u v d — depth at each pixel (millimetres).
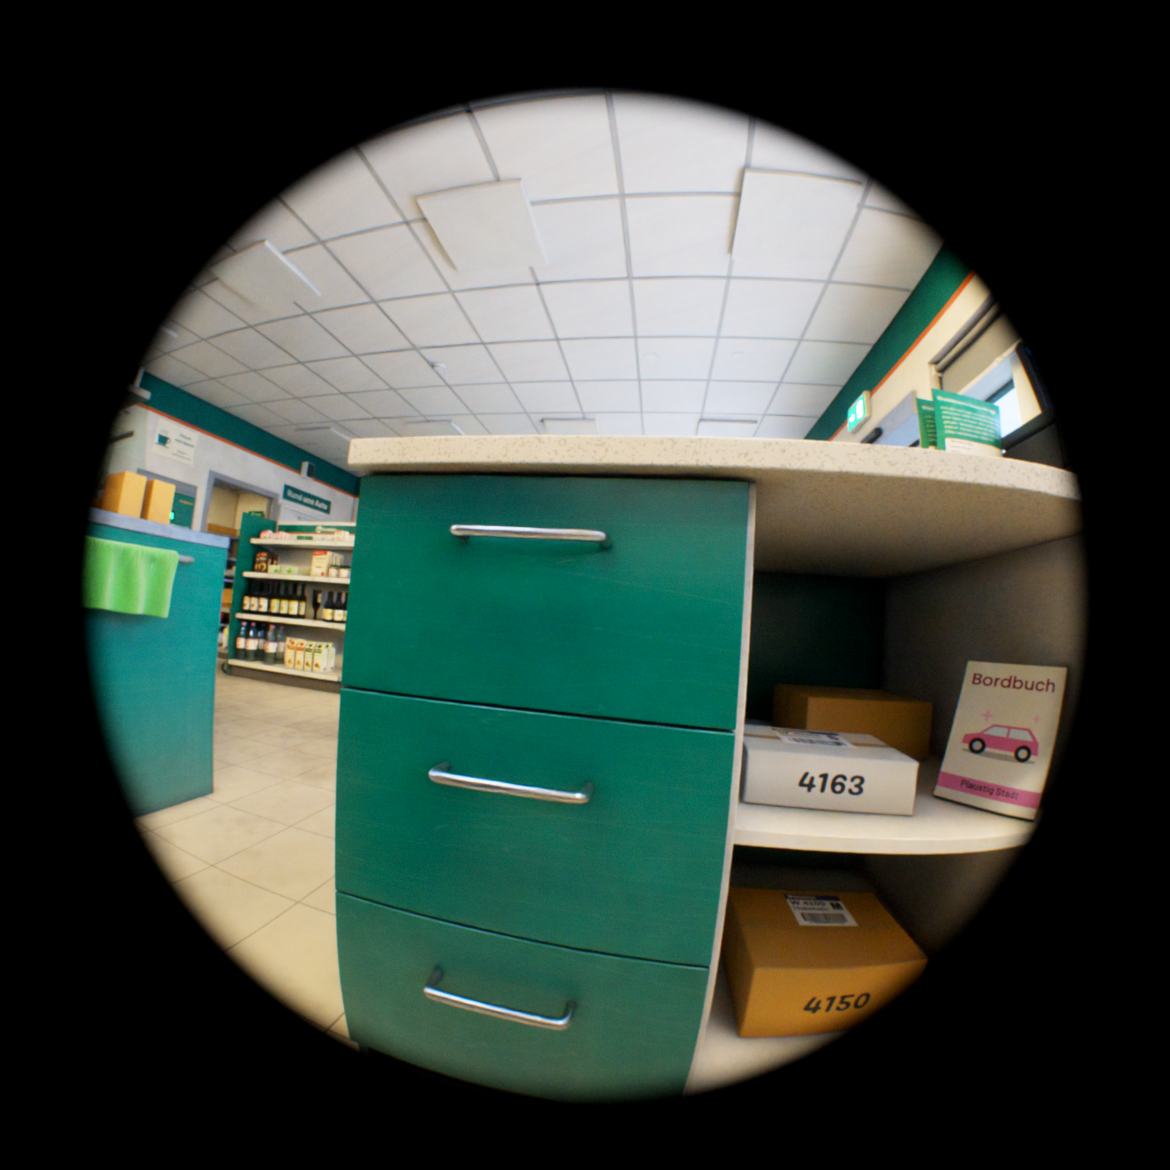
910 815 496
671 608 445
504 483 482
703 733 432
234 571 3531
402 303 2979
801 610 1095
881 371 2881
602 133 1676
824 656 1078
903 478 400
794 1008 526
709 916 418
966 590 741
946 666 787
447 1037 451
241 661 3437
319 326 3230
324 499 6668
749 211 2003
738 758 443
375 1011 467
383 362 3788
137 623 1097
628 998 423
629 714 444
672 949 421
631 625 450
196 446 4450
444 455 473
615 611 453
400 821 476
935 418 562
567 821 447
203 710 1335
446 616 483
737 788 441
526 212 2139
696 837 426
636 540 455
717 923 433
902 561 813
